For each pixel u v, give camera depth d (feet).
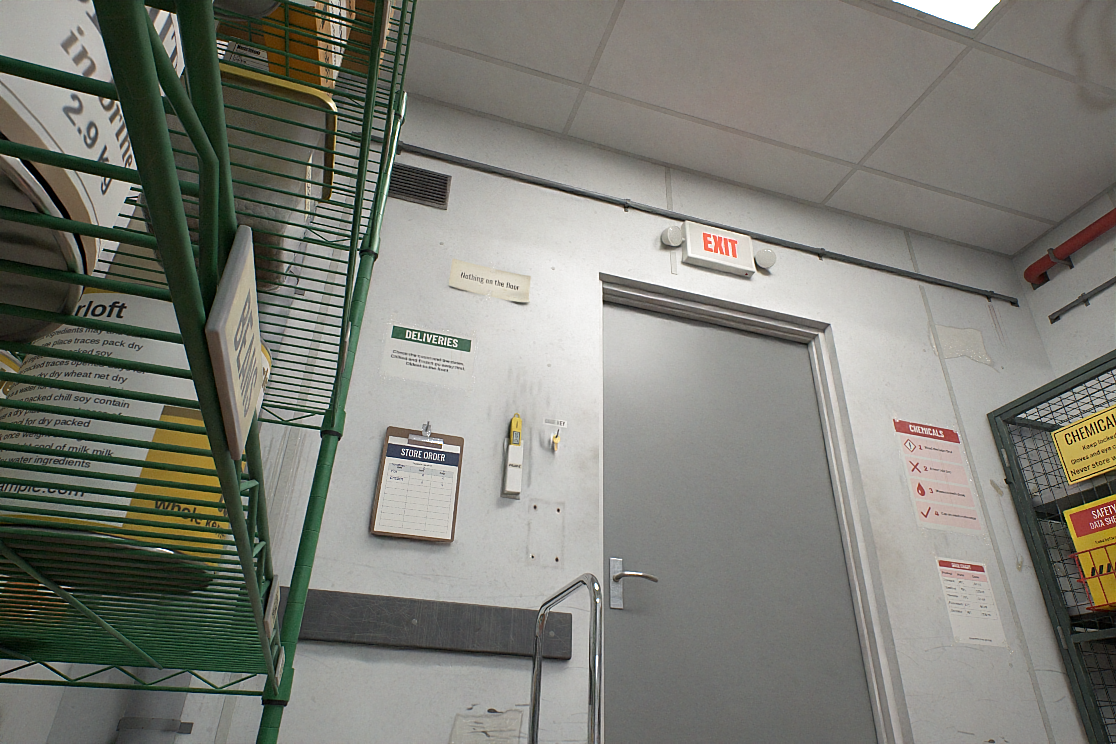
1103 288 9.830
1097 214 10.179
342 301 7.328
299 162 2.184
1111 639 8.113
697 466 8.133
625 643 6.906
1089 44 8.141
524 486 6.975
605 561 7.242
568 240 8.693
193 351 0.526
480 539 6.589
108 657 2.844
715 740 6.733
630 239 9.026
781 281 9.521
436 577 6.304
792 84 8.699
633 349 8.652
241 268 0.538
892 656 7.413
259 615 1.437
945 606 7.839
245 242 0.541
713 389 8.740
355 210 2.224
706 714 6.823
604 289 8.738
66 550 1.478
